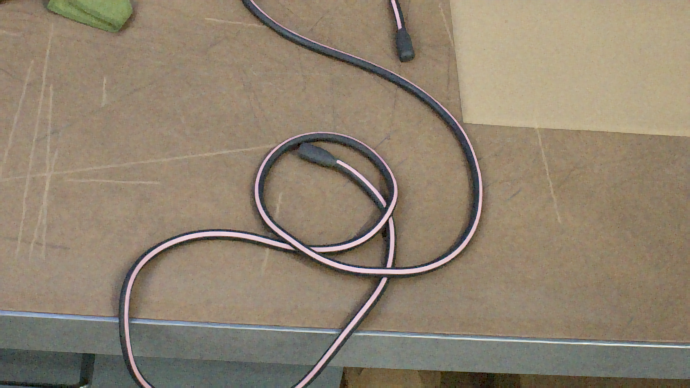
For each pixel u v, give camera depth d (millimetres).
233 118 1131
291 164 1103
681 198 1118
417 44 1212
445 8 1248
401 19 1218
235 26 1205
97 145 1096
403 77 1182
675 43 1246
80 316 984
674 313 1037
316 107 1148
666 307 1040
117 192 1066
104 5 1191
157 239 1039
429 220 1077
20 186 1060
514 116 1163
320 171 1101
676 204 1113
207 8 1217
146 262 1013
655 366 1034
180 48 1180
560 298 1037
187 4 1218
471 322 1014
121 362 1086
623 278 1056
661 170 1137
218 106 1138
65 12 1191
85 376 1056
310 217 1068
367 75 1180
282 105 1146
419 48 1209
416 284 1033
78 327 990
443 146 1132
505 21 1243
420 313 1015
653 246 1080
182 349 1010
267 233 1053
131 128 1112
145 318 990
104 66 1157
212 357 1018
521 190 1107
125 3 1195
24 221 1037
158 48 1177
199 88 1150
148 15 1204
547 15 1255
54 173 1072
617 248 1075
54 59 1156
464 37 1224
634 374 1041
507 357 1022
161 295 1004
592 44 1234
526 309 1027
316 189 1088
